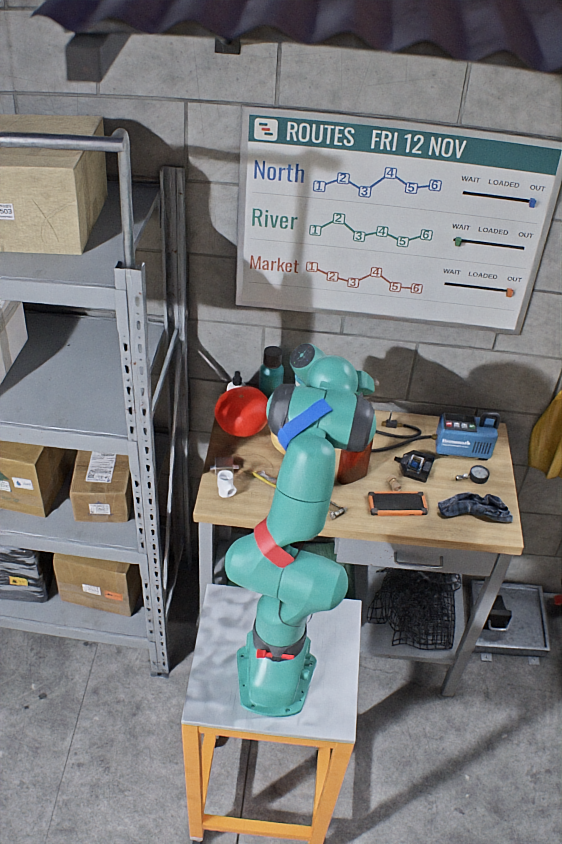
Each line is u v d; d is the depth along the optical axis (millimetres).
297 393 1636
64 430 2088
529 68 814
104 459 2465
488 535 2225
